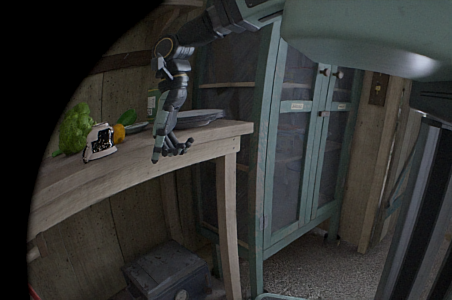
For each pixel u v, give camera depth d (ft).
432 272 5.575
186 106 3.036
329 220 5.942
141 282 2.649
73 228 2.162
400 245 2.394
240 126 2.164
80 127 1.278
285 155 3.625
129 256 3.175
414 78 1.439
